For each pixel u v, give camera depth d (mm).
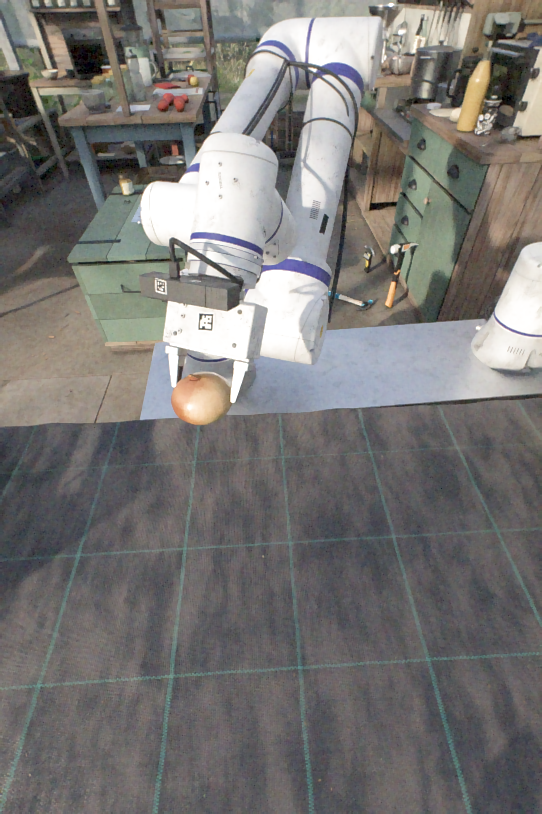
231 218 477
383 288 2536
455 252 1756
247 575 535
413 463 656
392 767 401
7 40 3929
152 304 1896
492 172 1526
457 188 1708
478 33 1913
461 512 593
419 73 2451
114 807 386
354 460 664
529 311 942
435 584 522
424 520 585
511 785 391
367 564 542
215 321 521
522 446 676
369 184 3180
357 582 526
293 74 834
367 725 424
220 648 476
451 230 1778
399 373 1060
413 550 554
